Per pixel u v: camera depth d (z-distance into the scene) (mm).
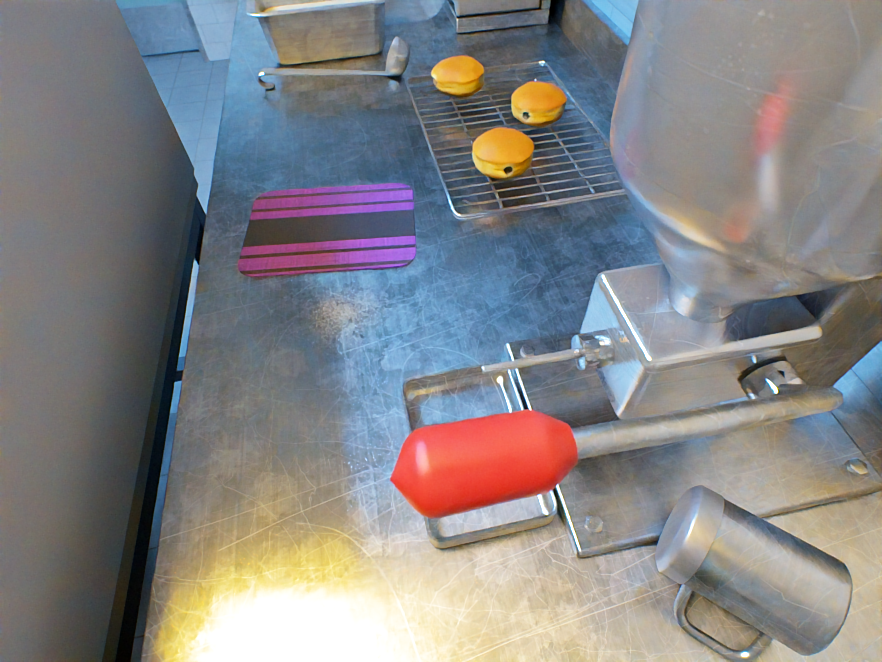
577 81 918
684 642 376
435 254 642
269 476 464
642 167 236
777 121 178
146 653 380
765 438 460
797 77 167
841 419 486
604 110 852
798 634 326
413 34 1063
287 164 775
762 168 191
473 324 569
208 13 2867
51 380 484
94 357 559
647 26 212
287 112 873
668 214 234
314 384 525
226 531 434
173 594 405
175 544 428
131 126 750
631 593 397
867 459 446
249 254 648
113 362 595
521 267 624
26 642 403
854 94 161
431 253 643
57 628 438
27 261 479
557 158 768
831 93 164
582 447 191
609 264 624
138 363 652
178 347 820
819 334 336
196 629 389
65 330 517
